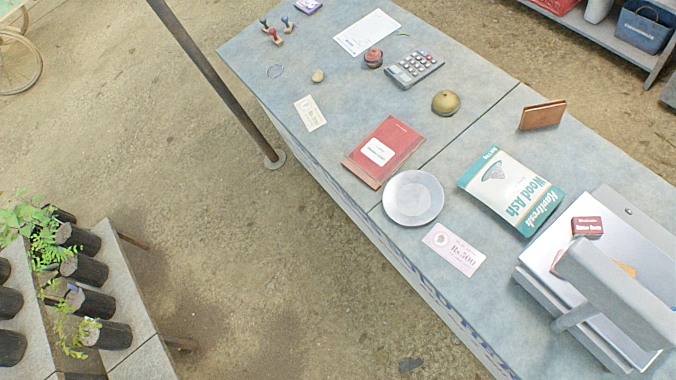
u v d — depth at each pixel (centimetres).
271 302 193.7
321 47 142.8
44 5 417.2
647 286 74.6
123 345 156.5
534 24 234.2
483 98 116.7
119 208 245.9
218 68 283.7
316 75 133.6
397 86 126.3
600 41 200.5
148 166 256.3
